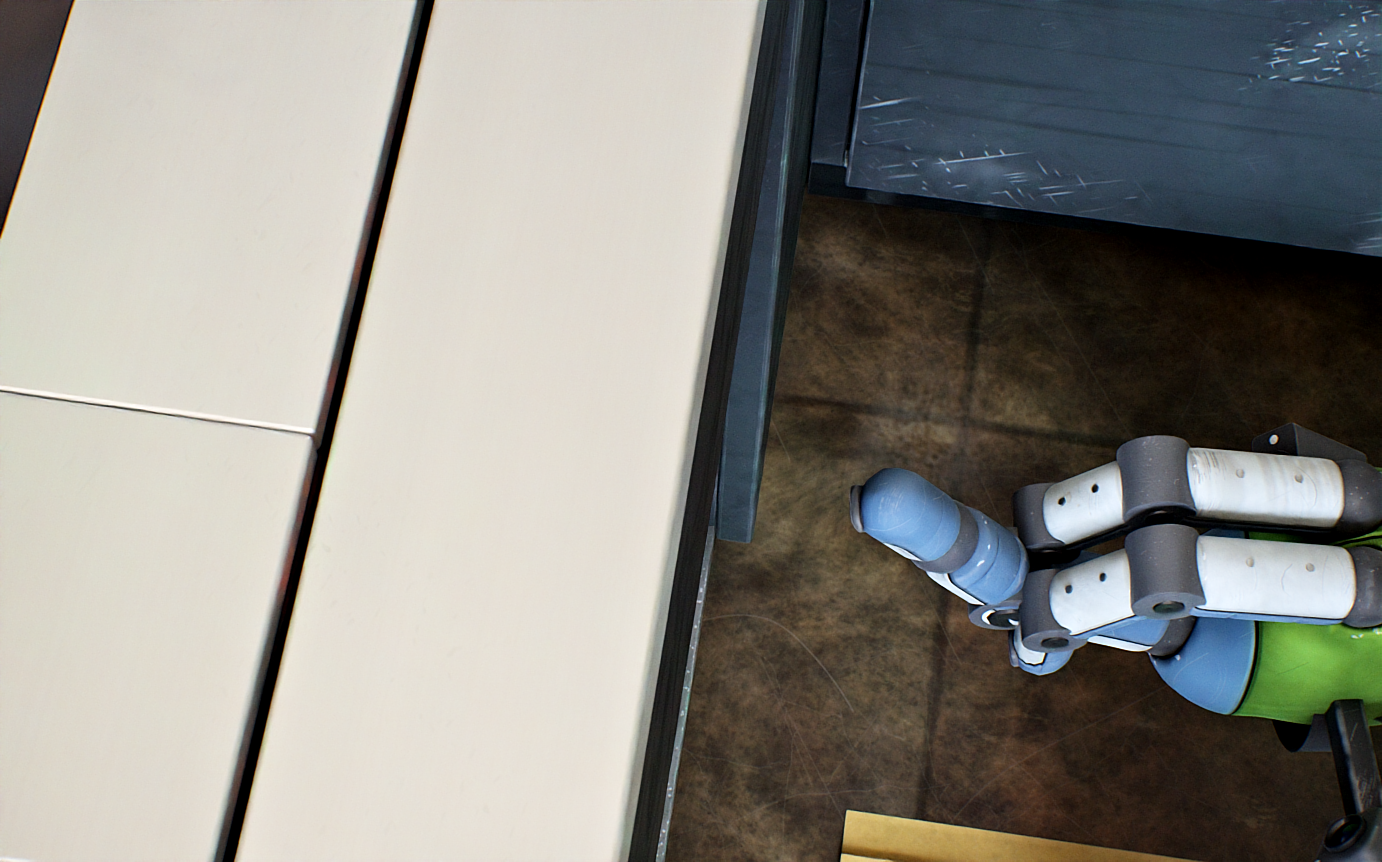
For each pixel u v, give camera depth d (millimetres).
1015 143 1290
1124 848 1311
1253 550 568
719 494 1223
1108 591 572
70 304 469
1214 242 1464
